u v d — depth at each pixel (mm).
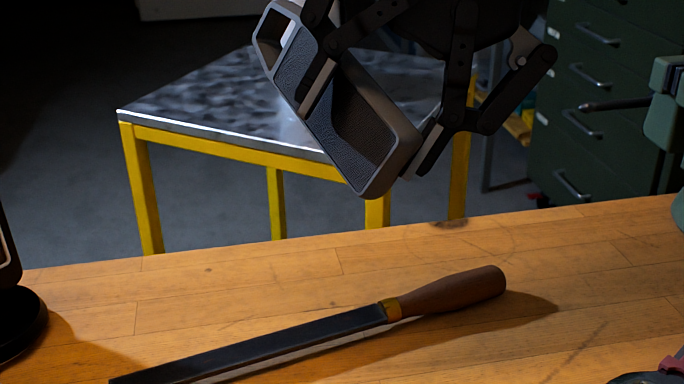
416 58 1109
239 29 4517
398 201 2476
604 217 654
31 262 2171
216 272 585
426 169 385
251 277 578
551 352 492
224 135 865
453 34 355
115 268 593
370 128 376
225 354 473
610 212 662
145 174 979
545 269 582
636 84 1660
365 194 383
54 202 2510
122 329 522
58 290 566
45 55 4084
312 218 2381
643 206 671
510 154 2802
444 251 608
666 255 597
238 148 866
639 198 685
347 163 390
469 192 2527
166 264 597
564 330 513
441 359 488
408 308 511
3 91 3551
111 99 3424
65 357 496
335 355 493
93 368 485
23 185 2631
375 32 4404
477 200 2474
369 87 383
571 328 515
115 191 2577
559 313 530
